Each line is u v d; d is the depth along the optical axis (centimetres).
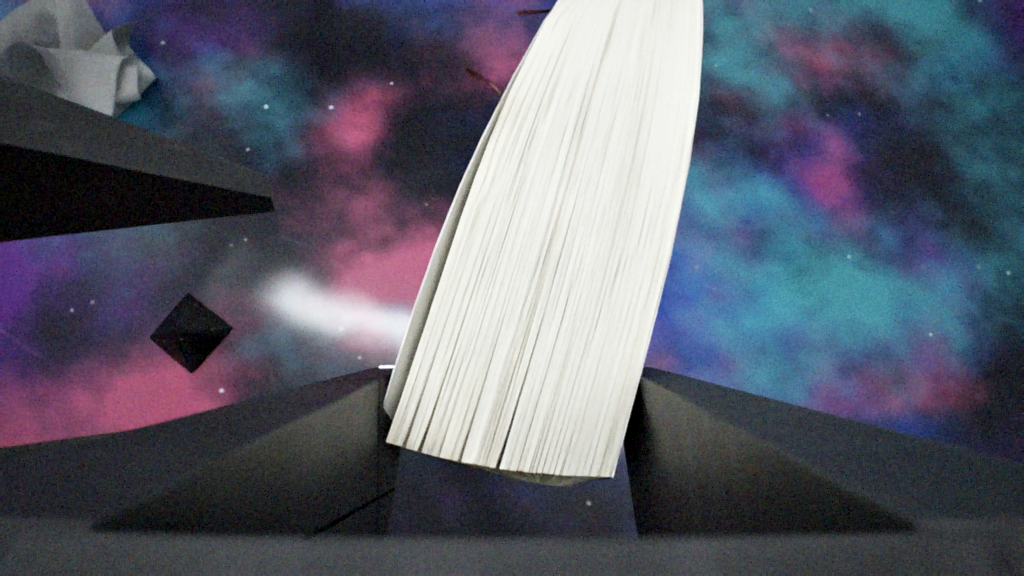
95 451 5.1
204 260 53.7
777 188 58.2
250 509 5.3
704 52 60.8
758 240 57.0
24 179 12.1
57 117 11.7
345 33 58.9
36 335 51.5
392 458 11.6
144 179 13.3
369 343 53.0
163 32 57.9
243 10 58.8
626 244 11.6
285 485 6.2
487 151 12.4
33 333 51.5
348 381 10.2
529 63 13.0
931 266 57.5
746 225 57.3
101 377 51.1
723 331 55.0
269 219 54.7
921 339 56.0
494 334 11.2
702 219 57.1
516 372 10.9
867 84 61.2
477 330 11.2
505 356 11.0
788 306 55.9
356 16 59.4
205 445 5.3
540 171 12.2
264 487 5.6
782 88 60.5
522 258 11.6
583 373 10.9
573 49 13.1
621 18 13.3
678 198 11.9
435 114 57.7
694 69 12.8
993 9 64.1
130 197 14.0
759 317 55.5
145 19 58.1
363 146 56.7
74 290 52.4
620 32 13.2
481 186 12.2
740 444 5.9
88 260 53.1
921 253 57.7
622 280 11.4
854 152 59.5
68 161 11.9
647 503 10.1
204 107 56.6
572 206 11.9
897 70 61.7
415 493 50.7
